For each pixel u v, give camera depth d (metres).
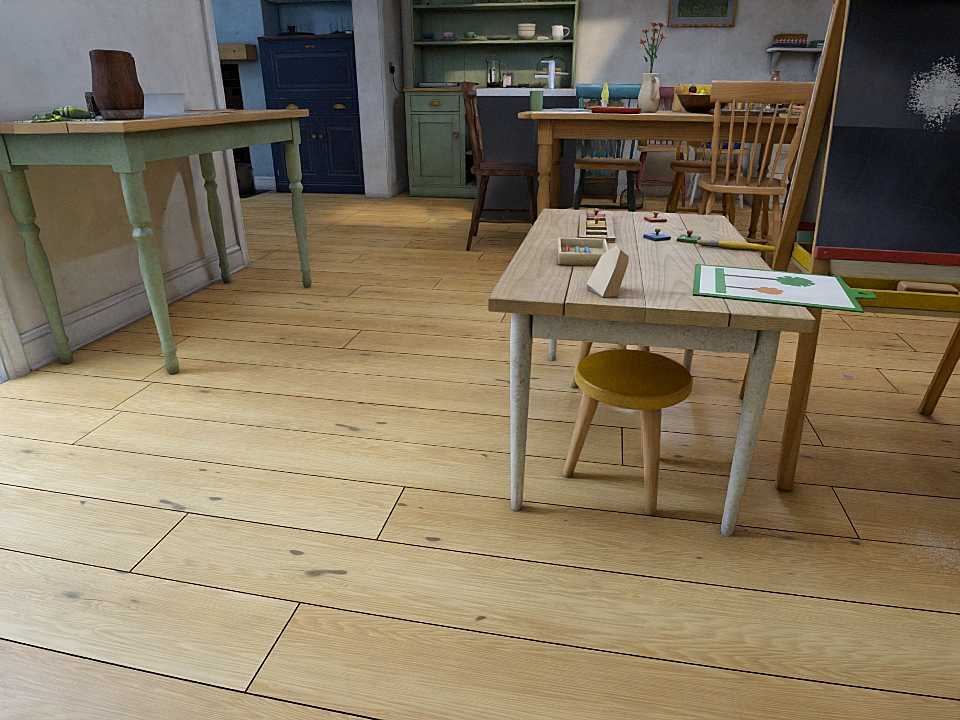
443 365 2.053
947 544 1.229
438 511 1.339
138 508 1.342
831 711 0.894
